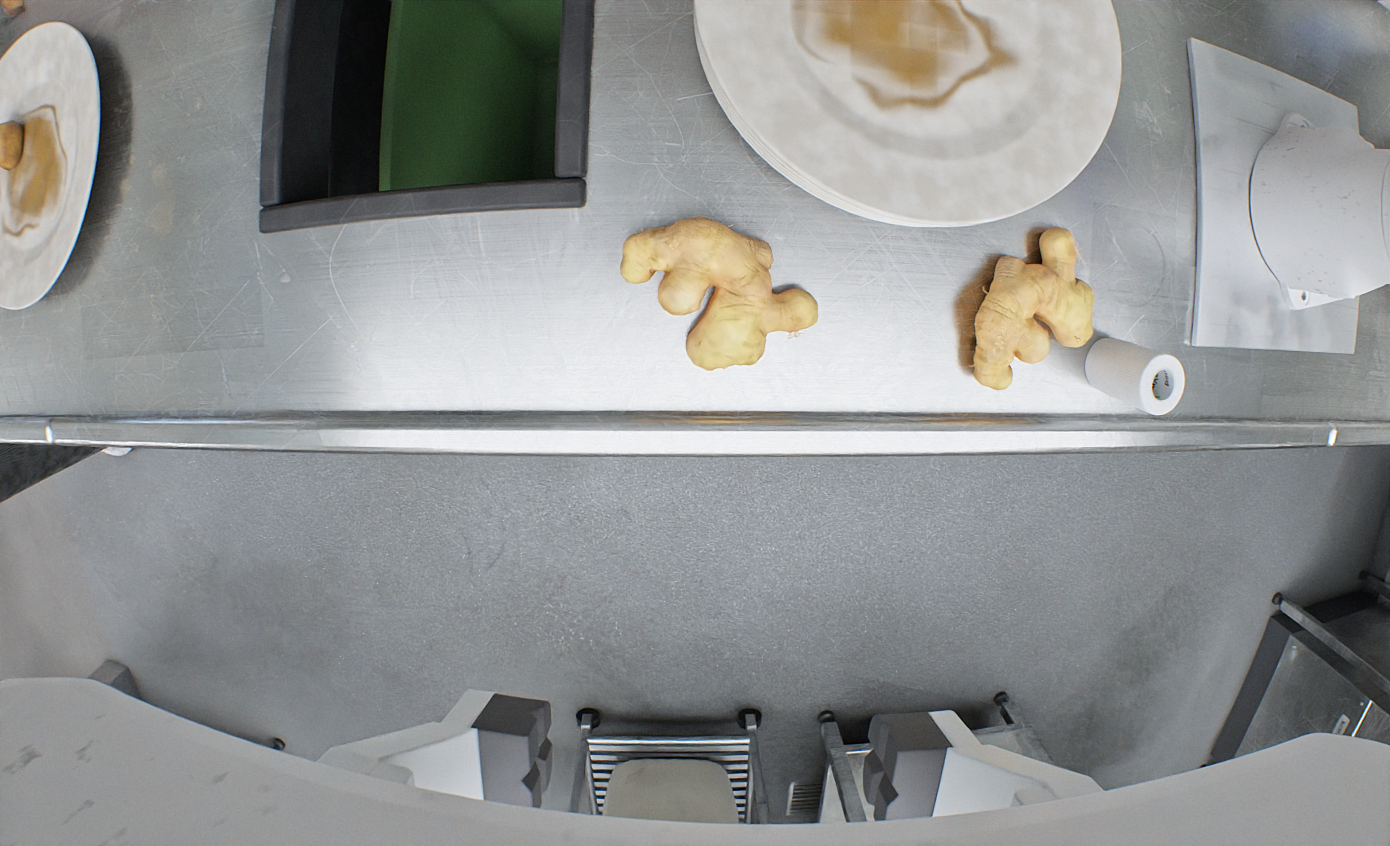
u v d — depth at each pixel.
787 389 0.458
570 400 0.450
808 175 0.359
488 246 0.418
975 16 0.352
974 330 0.454
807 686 1.595
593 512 1.433
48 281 0.360
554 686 1.553
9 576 1.386
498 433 0.435
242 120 0.373
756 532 1.468
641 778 1.385
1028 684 1.657
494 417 0.438
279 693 1.535
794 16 0.349
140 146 0.365
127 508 1.355
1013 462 1.465
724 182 0.418
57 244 0.357
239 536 1.398
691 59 0.393
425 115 0.706
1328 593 1.723
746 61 0.344
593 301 0.433
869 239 0.433
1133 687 1.710
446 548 1.436
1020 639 1.608
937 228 0.433
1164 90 0.408
